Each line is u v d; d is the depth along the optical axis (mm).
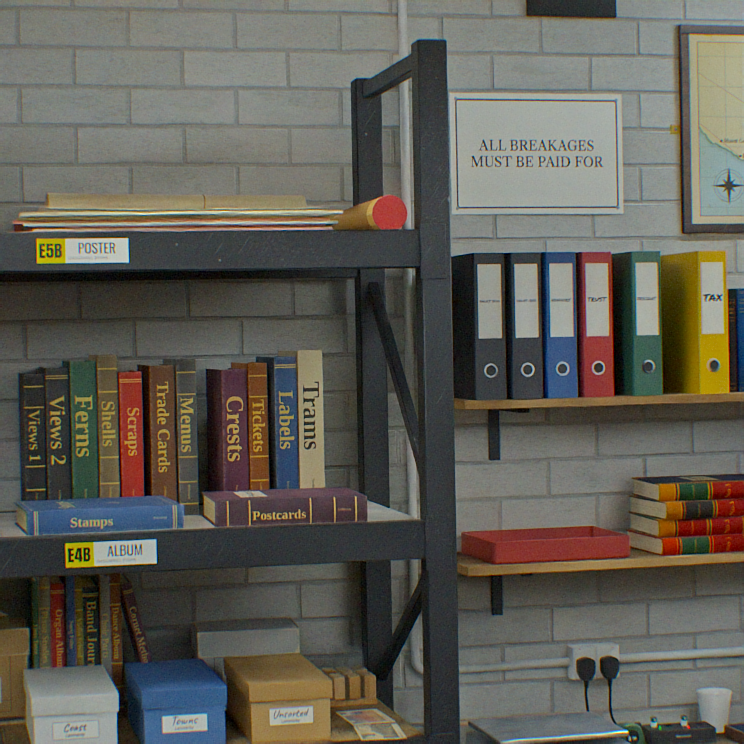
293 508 3633
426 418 3643
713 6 4442
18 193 4078
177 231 3533
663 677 4437
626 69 4394
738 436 4472
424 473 3657
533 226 4348
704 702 4351
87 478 3814
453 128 4296
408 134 4258
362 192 4167
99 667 3867
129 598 3916
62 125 4098
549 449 4364
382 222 3669
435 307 3644
